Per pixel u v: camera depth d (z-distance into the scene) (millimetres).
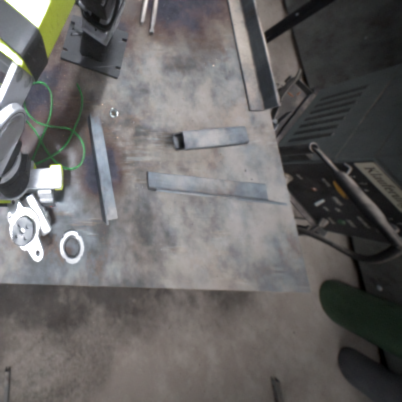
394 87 663
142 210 401
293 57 1433
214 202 402
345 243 1168
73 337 1088
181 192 371
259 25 448
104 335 1088
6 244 391
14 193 245
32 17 106
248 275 373
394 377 898
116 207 403
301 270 374
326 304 1076
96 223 397
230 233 390
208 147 399
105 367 1057
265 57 433
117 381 1044
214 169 416
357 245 1115
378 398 912
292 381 1033
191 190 403
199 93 453
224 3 505
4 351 1079
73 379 1048
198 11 501
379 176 567
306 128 822
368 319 931
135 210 401
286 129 896
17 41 105
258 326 1086
